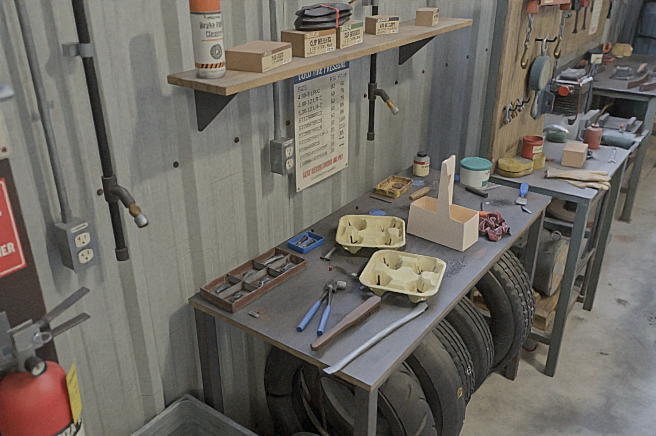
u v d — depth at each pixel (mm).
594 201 2485
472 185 2322
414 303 1613
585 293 2956
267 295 1649
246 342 2008
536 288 2794
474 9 2805
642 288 3277
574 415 2424
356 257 1840
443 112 2829
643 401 2498
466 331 2165
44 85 1219
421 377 1843
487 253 1863
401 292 1575
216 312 1577
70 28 1233
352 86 2138
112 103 1324
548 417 2413
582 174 2395
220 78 1332
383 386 1688
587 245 3294
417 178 2426
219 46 1309
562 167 2535
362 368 1374
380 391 1687
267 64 1396
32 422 1015
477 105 3154
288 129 1899
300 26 1545
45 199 1284
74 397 1076
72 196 1335
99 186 1385
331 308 1592
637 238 3804
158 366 1656
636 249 3674
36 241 1260
